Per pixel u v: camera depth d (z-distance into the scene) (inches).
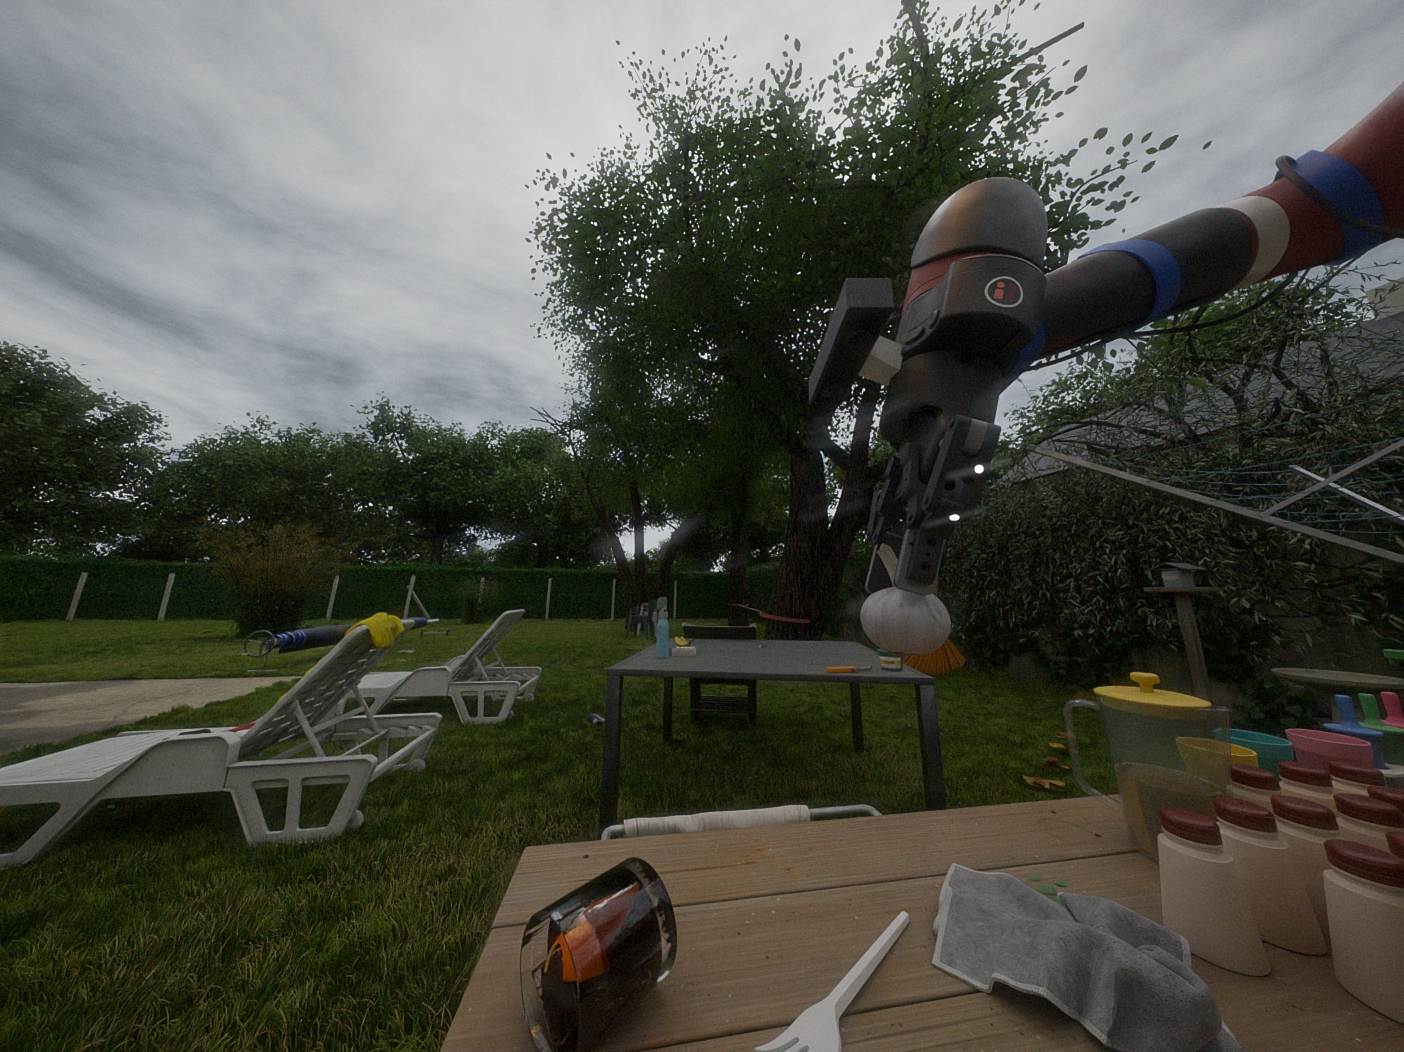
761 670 71.78
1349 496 74.29
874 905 16.51
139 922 51.27
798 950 14.40
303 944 49.64
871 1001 12.61
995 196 11.86
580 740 114.53
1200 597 143.21
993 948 14.13
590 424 436.72
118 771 66.86
